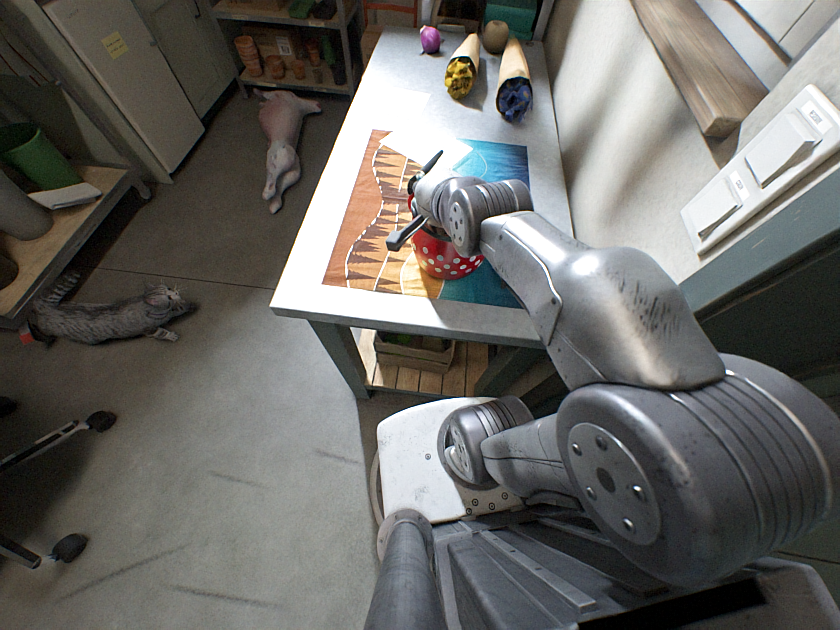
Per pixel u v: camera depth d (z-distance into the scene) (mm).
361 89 919
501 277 260
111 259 1621
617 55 619
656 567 124
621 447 126
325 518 1134
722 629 148
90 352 1383
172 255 1650
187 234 1720
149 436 1234
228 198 1862
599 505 151
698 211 362
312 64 2359
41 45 1275
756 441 109
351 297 582
